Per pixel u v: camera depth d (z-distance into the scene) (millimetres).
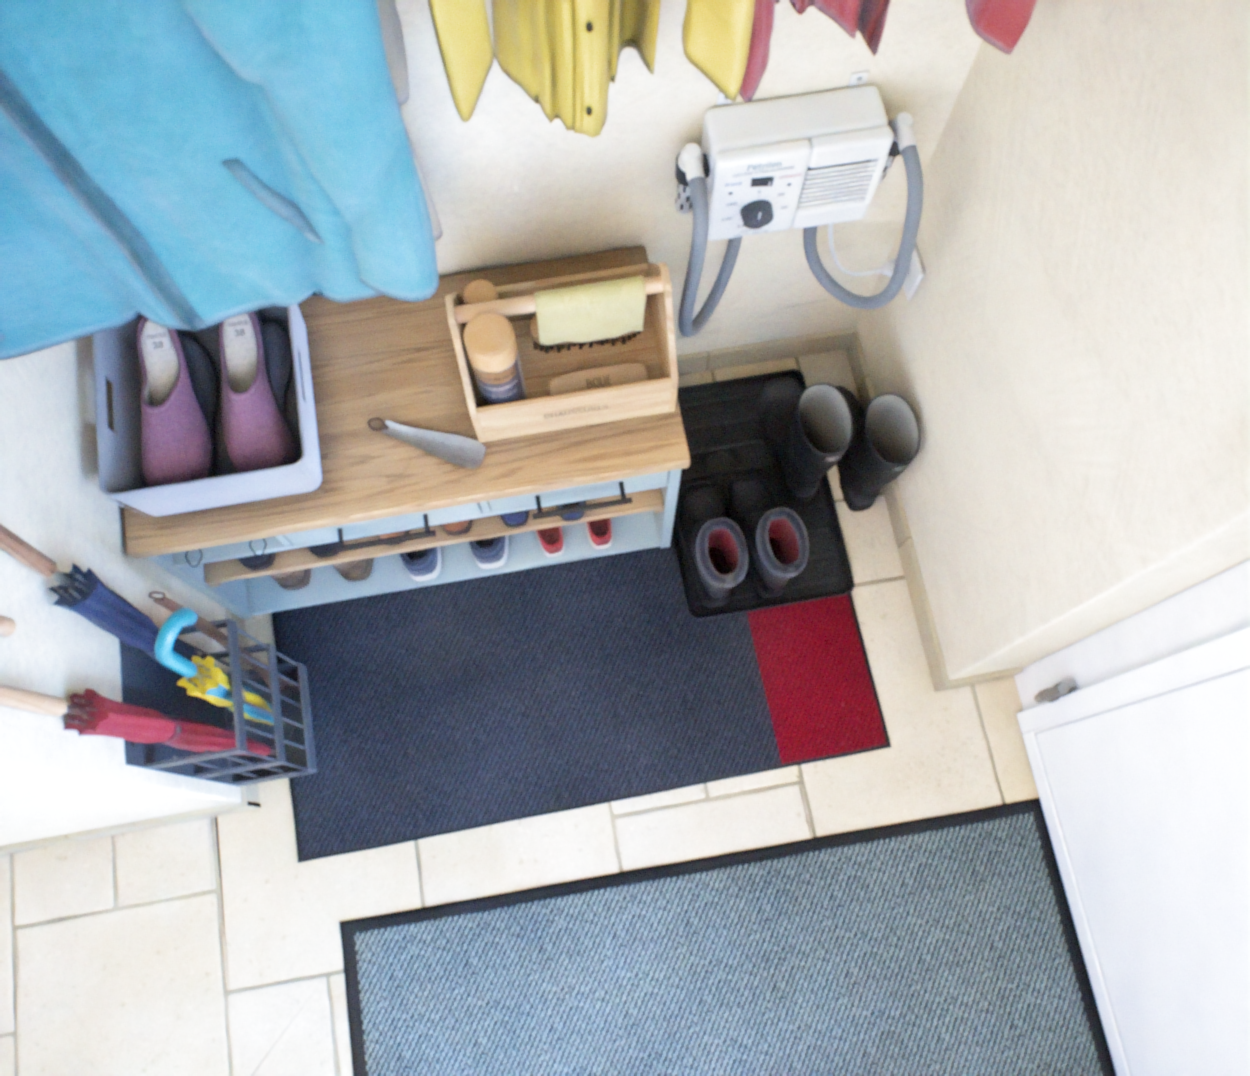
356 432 1614
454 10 1027
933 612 1996
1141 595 1409
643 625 2062
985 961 1903
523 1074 1841
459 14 1037
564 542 2045
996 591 1680
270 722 1815
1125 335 1190
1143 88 1080
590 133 1246
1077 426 1333
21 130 803
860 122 1428
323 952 1896
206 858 1937
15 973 1880
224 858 1938
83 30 717
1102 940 1824
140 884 1923
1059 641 1722
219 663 1903
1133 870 1670
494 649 2045
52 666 1309
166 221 946
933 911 1925
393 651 2041
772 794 1984
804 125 1424
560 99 1218
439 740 1996
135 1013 1864
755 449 2161
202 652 1691
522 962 1891
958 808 1982
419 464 1602
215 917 1910
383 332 1661
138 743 1505
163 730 1463
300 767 1819
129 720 1373
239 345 1543
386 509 1582
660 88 1386
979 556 1725
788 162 1430
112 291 1055
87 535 1466
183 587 1791
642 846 1955
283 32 760
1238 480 1035
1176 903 1556
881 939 1911
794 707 2023
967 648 1848
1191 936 1530
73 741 1328
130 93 779
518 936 1903
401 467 1600
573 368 1640
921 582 2019
